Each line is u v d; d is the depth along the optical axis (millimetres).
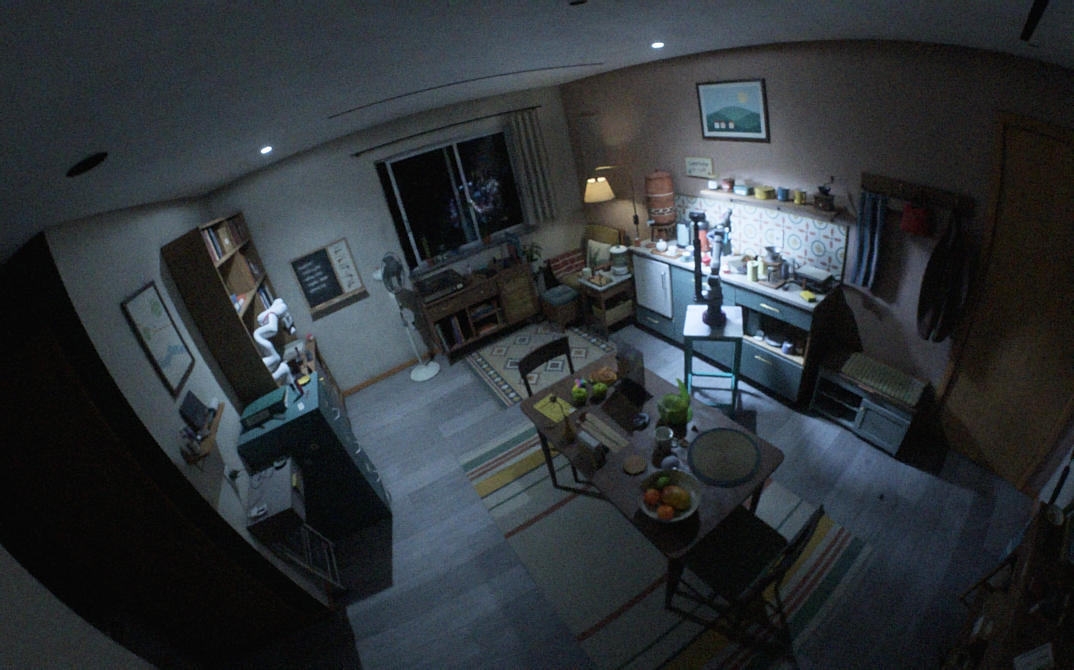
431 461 2899
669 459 1516
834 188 1981
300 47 686
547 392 2170
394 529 2374
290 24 539
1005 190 971
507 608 1793
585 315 3976
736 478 1400
